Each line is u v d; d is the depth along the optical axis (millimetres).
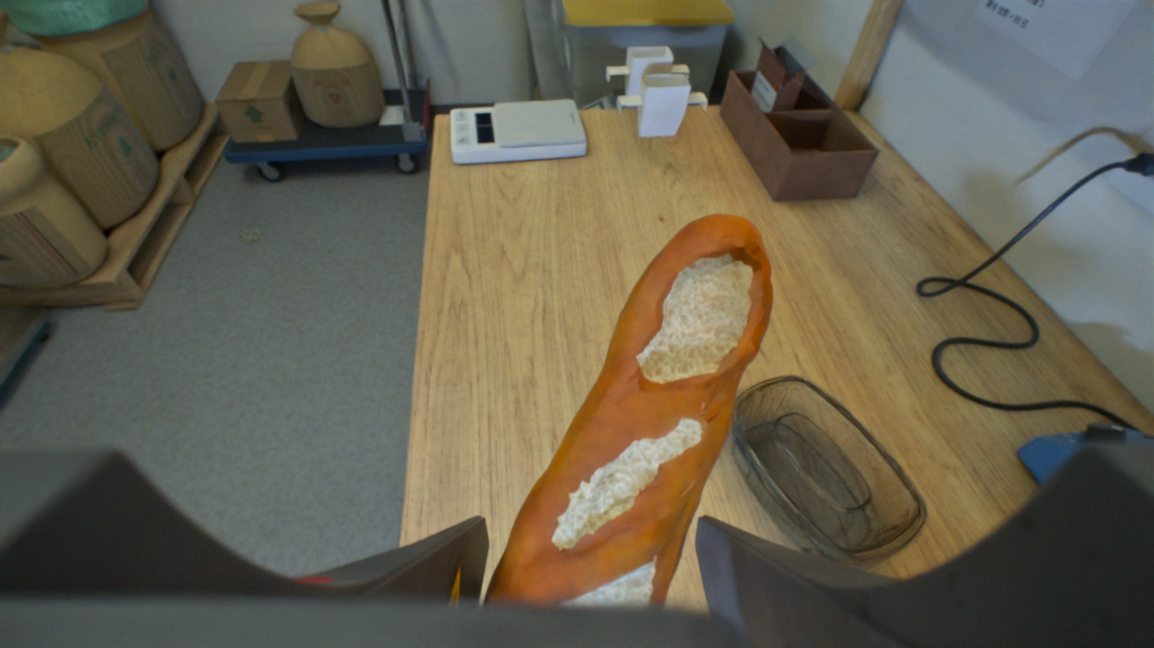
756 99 801
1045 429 491
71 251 1485
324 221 1973
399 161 2126
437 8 2142
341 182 2136
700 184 731
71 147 1519
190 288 1729
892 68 813
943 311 586
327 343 1598
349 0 2081
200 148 2233
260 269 1797
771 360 534
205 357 1551
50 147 1482
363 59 1945
